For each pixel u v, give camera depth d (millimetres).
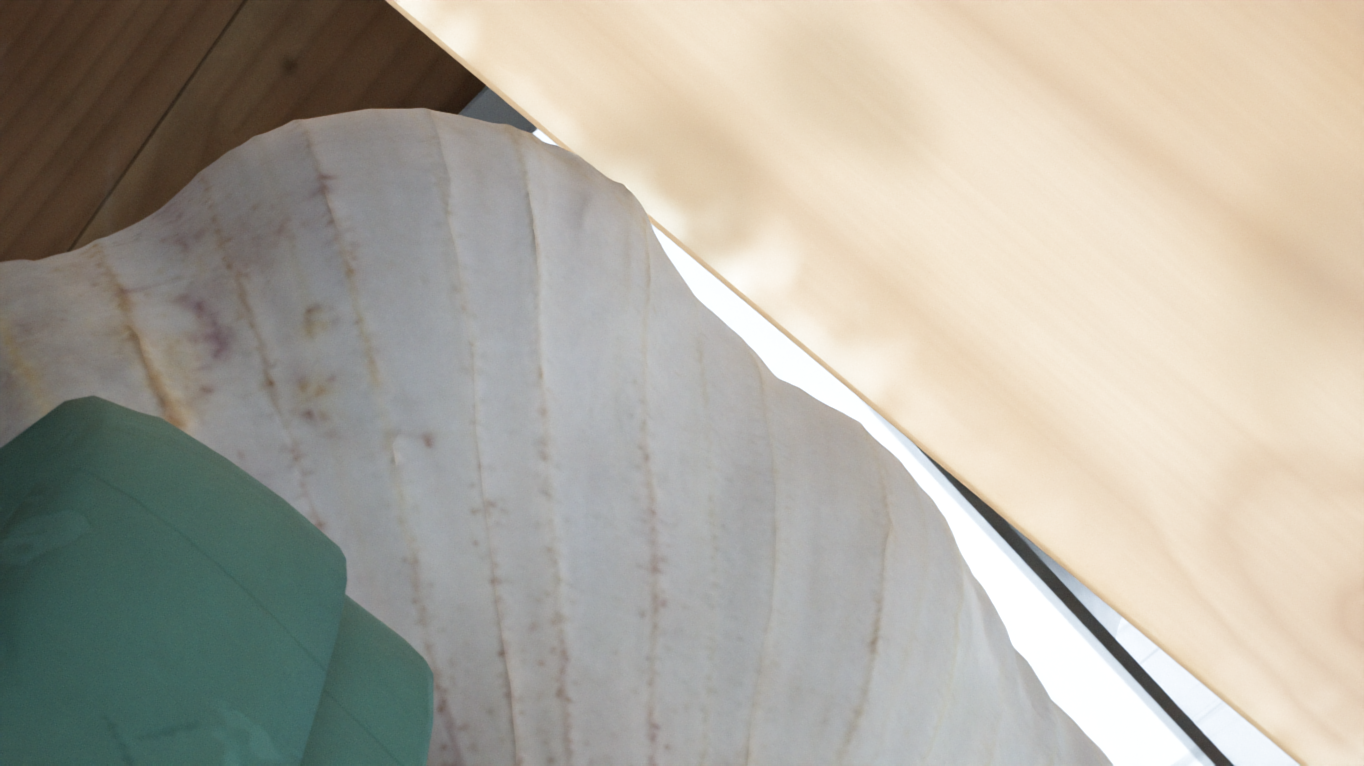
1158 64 323
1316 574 334
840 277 339
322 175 94
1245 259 326
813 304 341
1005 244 333
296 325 90
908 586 93
